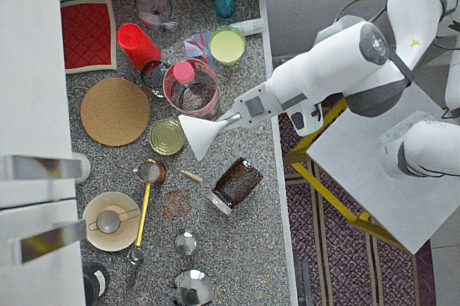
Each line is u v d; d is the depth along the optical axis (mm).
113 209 1079
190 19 1107
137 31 945
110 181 1087
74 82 1099
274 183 1088
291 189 1979
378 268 1962
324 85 670
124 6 1109
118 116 1087
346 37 632
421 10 798
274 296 1074
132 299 1073
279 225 1082
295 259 1430
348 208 1975
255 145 1092
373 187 1269
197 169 1089
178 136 1065
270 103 758
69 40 1098
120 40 944
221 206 1008
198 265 1077
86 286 949
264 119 777
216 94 905
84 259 1077
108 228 1071
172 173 1088
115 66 1092
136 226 1068
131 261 1063
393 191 1269
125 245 1063
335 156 1273
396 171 1218
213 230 1081
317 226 1971
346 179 1270
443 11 823
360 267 1962
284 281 1076
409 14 811
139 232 967
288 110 722
